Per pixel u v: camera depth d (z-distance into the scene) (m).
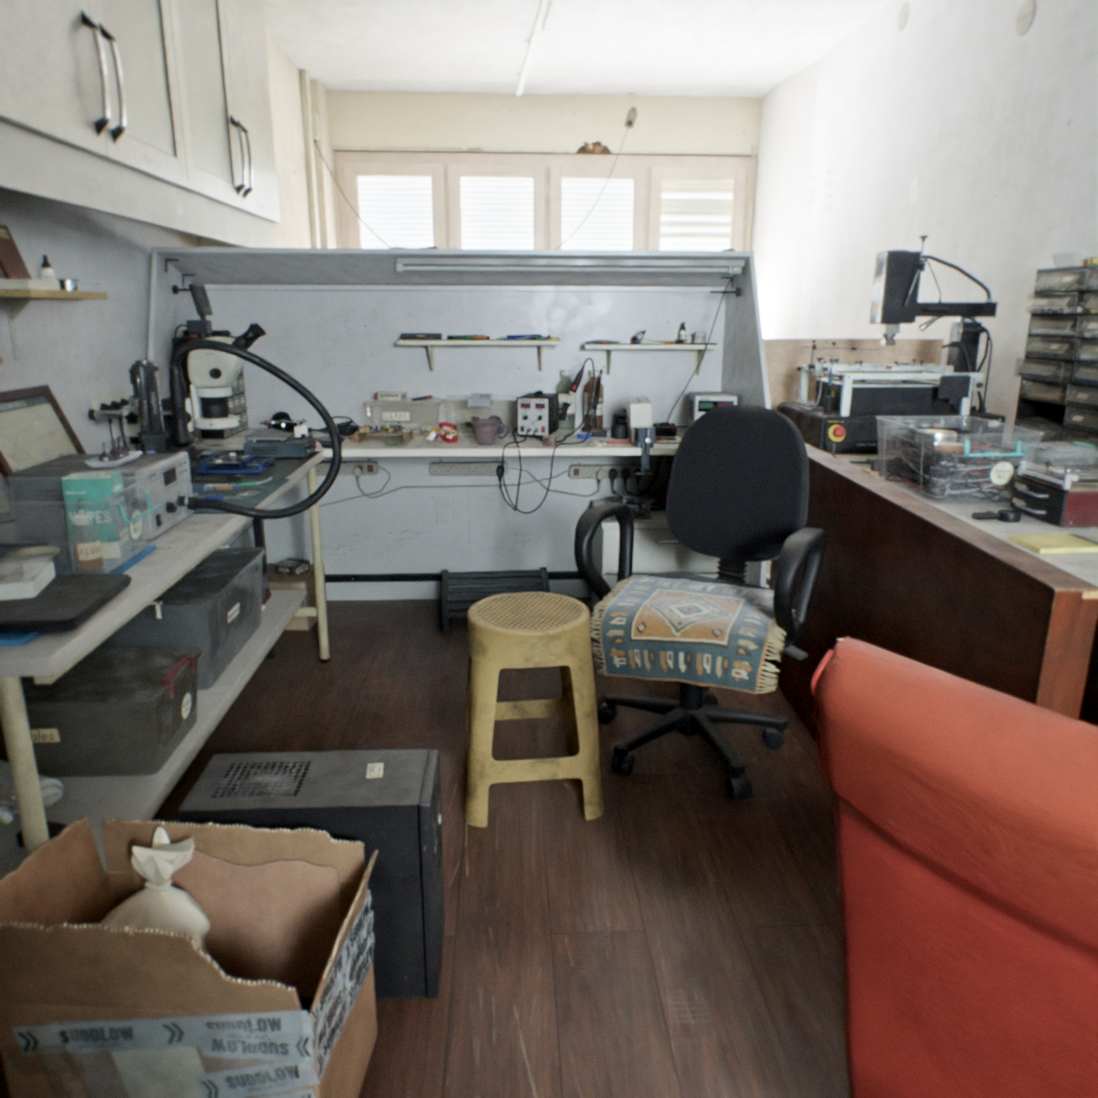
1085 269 2.467
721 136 5.987
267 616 2.711
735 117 5.958
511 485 3.574
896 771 0.783
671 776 2.320
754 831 2.076
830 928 1.750
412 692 2.825
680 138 5.977
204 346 1.956
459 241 6.099
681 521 2.572
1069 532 1.883
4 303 2.159
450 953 1.679
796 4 4.137
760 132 5.985
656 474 3.598
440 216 6.048
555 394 3.351
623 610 2.256
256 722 2.616
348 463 3.527
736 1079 1.405
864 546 2.122
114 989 1.127
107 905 1.419
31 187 1.747
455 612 3.371
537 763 2.070
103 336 2.685
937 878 0.813
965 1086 0.856
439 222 6.058
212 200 2.820
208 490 2.276
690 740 2.515
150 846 1.406
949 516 1.809
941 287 3.648
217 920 1.428
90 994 1.134
